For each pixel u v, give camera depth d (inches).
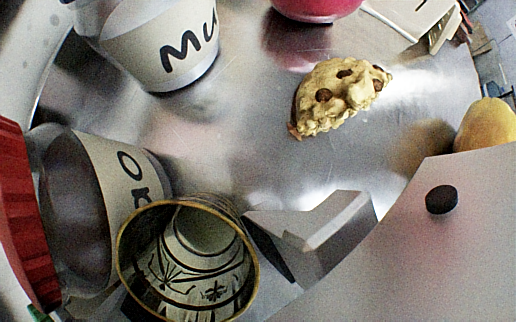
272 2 4.19
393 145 4.90
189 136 4.51
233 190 4.44
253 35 4.98
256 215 2.87
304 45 5.06
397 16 4.95
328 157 4.70
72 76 3.51
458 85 5.66
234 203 4.40
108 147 2.48
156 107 4.53
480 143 2.97
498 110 2.31
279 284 4.21
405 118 5.05
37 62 2.10
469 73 6.02
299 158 4.64
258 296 4.13
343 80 3.70
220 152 4.52
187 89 4.65
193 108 4.60
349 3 3.40
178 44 3.00
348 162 4.72
